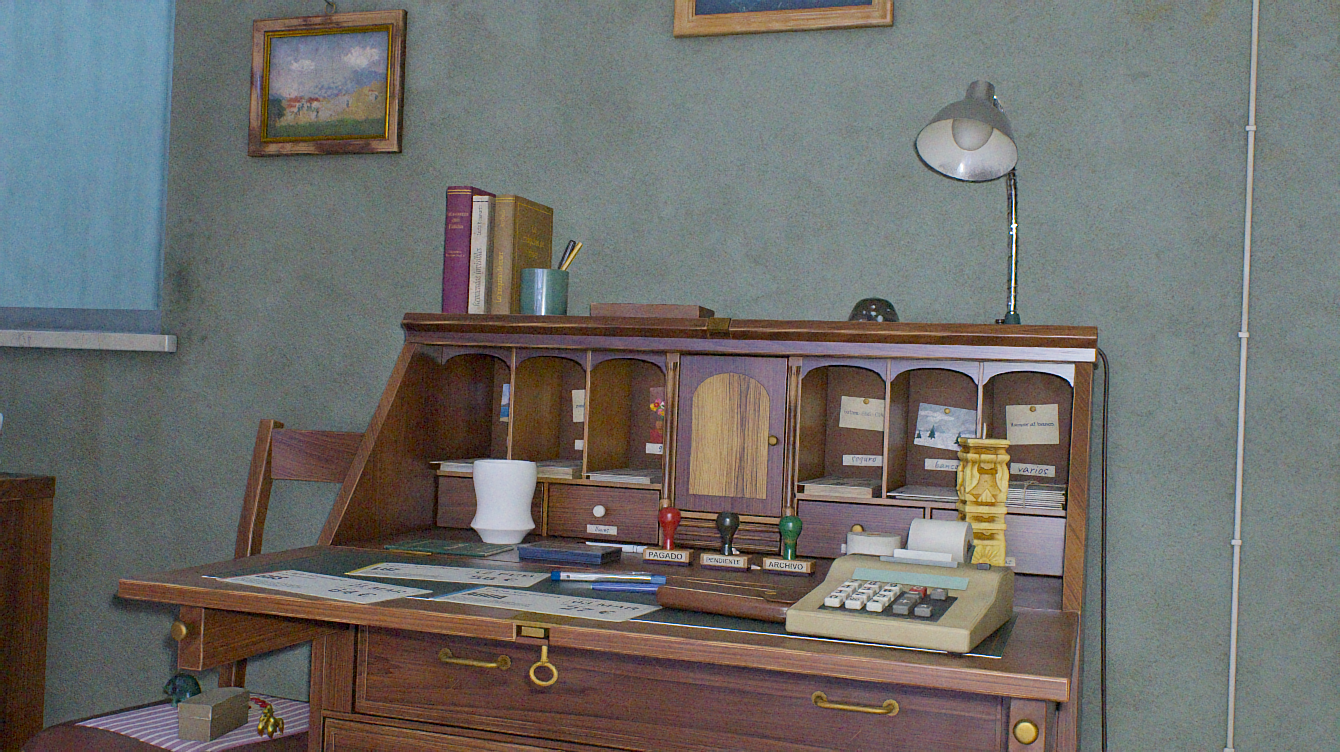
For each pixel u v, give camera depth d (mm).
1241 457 1747
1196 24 1783
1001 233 1861
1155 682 1779
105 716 1859
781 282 1965
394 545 1660
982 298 1868
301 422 2237
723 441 1781
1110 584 1801
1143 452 1792
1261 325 1747
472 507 1907
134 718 1849
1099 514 1808
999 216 1863
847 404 1907
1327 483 1716
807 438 1799
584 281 2071
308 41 2246
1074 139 1832
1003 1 1868
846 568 1271
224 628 1421
